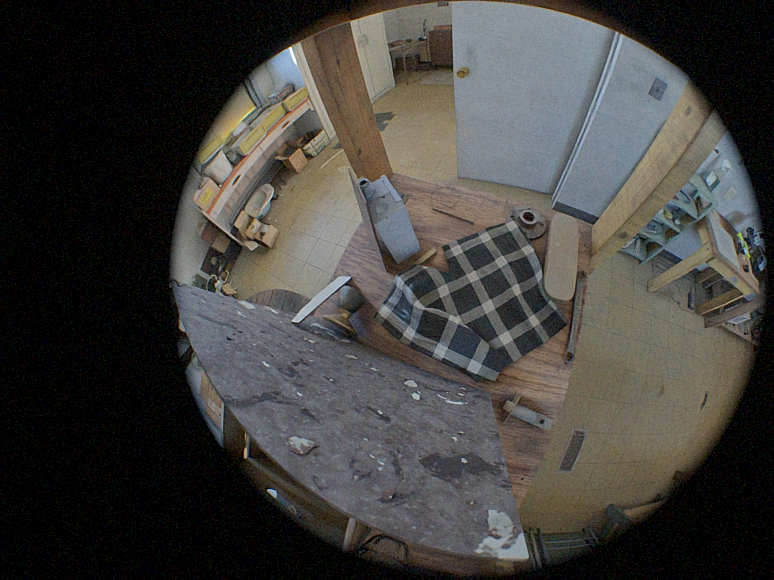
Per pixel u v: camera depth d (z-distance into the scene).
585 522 0.756
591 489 0.886
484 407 0.257
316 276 1.444
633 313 1.345
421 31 2.327
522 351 0.376
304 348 0.203
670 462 0.845
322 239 1.560
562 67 0.737
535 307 0.405
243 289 1.396
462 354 0.366
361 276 0.429
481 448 0.143
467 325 0.392
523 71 0.828
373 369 0.253
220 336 0.099
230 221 1.489
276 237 1.573
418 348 0.377
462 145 1.434
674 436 0.942
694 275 1.455
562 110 0.996
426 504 0.066
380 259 0.427
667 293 1.396
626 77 0.557
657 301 1.373
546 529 0.773
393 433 0.127
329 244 1.541
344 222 1.613
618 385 1.167
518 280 0.419
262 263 1.491
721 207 0.769
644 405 1.092
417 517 0.055
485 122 1.218
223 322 0.120
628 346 1.260
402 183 0.519
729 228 0.761
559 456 1.018
